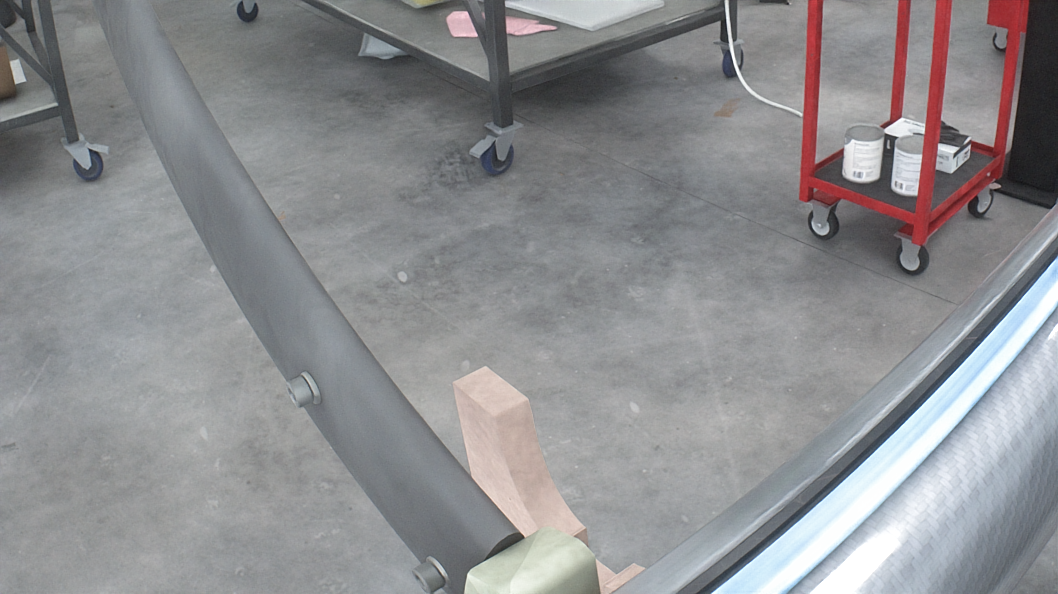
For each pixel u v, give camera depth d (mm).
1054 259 426
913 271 2333
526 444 478
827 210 2501
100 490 1431
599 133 3277
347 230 2594
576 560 275
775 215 2698
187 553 1327
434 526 301
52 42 2599
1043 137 2688
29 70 2923
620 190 2868
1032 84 2685
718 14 3600
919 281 2318
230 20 4579
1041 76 2657
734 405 1884
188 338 2005
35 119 2582
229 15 4666
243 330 2070
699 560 271
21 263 2209
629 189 2874
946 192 2376
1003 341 362
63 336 1916
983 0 4745
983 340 369
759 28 4368
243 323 2099
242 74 3818
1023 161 2755
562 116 3422
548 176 2960
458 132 3283
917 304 2217
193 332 2033
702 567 267
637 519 1552
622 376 1990
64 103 2661
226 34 4354
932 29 4306
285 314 365
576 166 3030
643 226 2654
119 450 1564
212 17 4634
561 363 2035
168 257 2362
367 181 2901
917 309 2195
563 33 3337
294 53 4086
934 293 2258
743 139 3213
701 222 2671
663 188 2878
